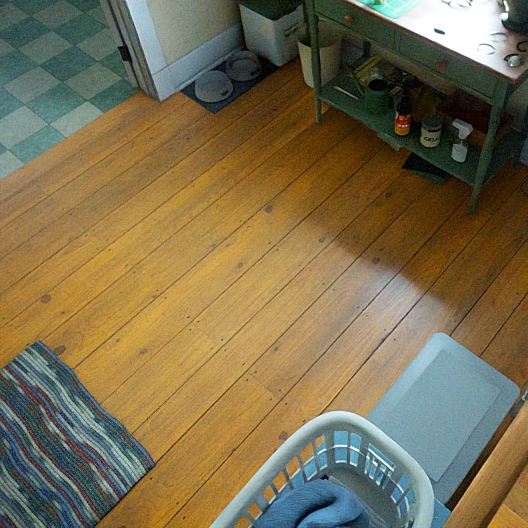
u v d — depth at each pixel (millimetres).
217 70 3225
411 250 2488
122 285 2402
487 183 2708
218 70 3225
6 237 2558
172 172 2776
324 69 3006
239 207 2642
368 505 1464
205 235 2550
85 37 3429
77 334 2271
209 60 3208
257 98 3085
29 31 3473
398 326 2273
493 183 2708
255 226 2576
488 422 1791
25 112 3044
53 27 3494
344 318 2297
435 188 2694
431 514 1239
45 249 2516
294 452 1338
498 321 2280
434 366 1900
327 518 1312
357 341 2237
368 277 2409
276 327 2278
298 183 2723
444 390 1851
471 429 1776
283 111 3024
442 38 2072
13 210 2650
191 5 2939
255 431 2037
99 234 2561
